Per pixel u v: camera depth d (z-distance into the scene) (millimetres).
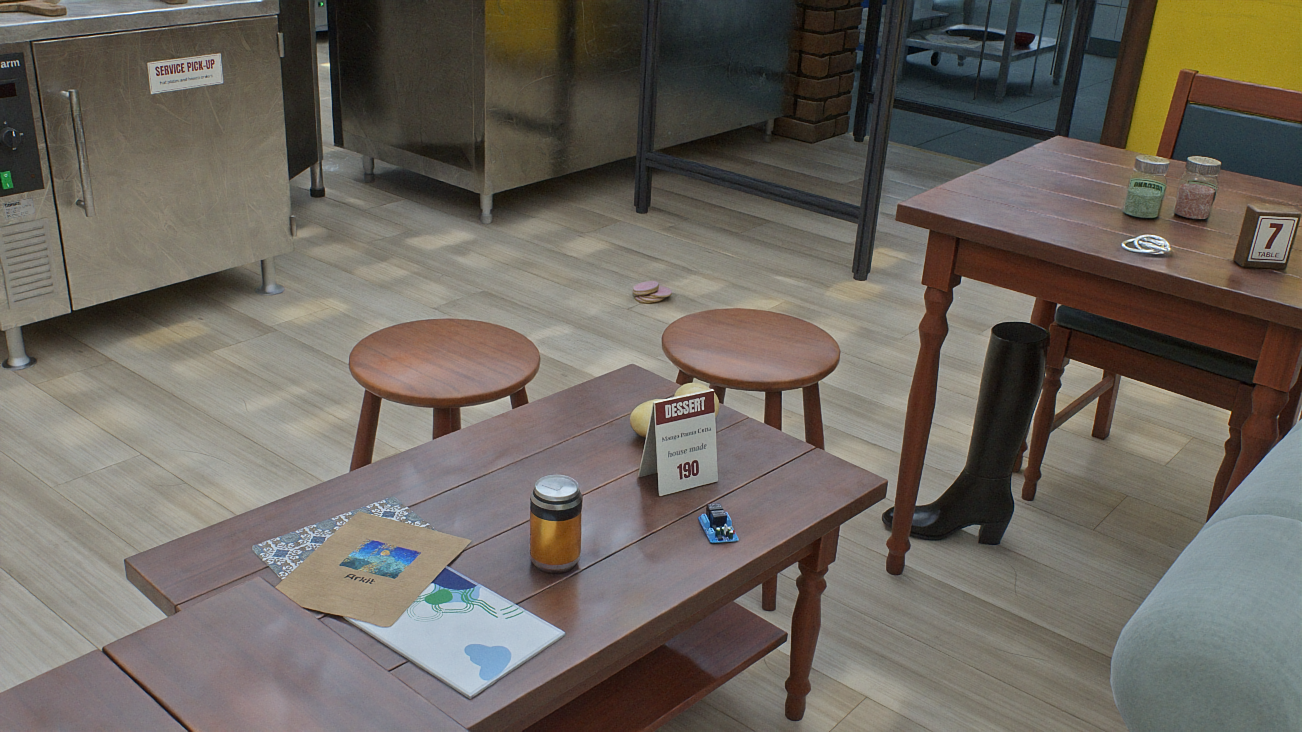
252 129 3302
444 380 2071
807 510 1777
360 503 1729
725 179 4139
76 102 2853
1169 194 2266
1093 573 2485
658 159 4281
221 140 3240
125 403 2913
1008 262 2093
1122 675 870
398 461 1839
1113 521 2672
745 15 4888
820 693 2108
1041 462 2692
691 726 2017
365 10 4200
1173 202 2221
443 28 3982
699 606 1595
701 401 1793
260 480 2634
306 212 4224
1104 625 2328
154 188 3136
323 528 1665
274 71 3299
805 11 5234
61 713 890
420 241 4025
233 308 3453
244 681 932
